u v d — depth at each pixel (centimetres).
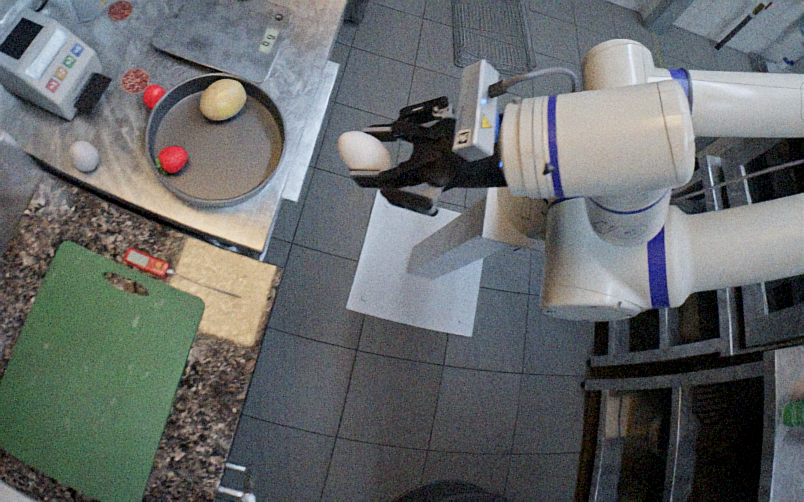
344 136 49.1
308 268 138.4
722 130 45.6
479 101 37.6
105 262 57.8
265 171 74.0
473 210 108.0
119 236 62.0
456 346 128.3
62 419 39.4
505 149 38.5
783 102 42.2
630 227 39.6
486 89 39.0
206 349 54.1
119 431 41.2
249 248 65.2
